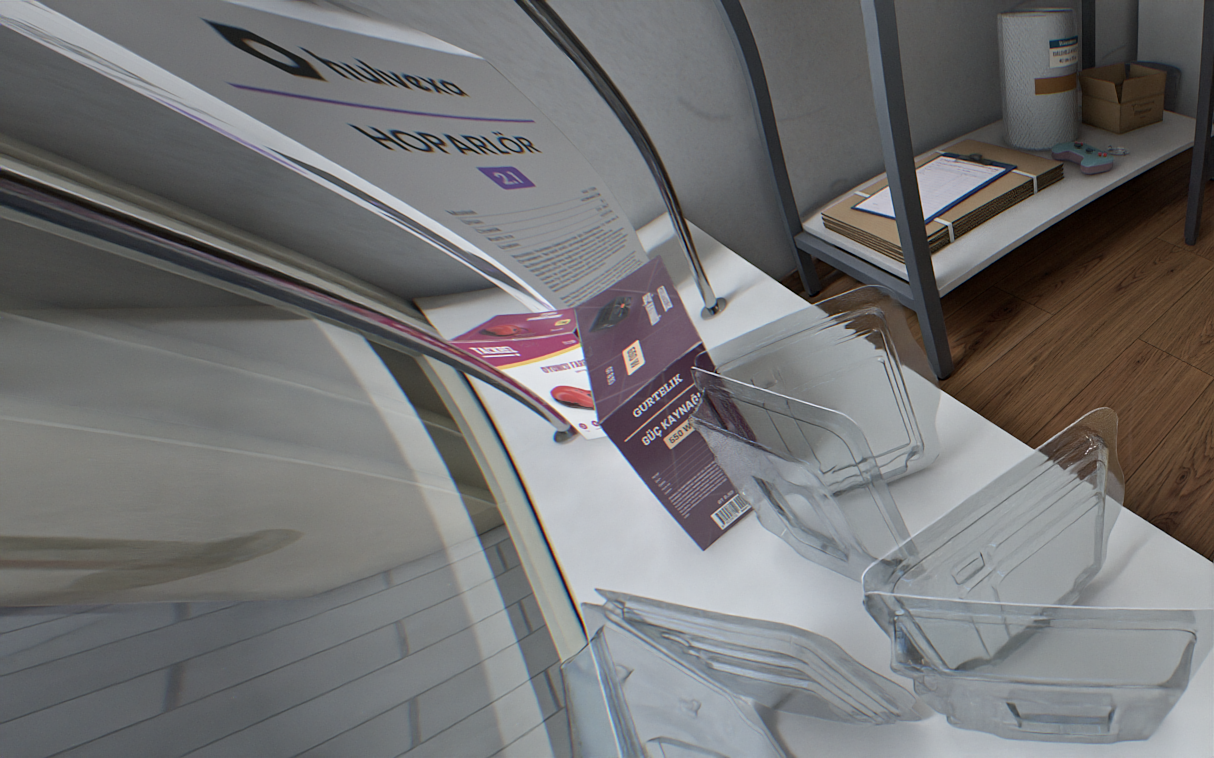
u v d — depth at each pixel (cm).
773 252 122.2
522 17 66.4
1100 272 136.7
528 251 48.5
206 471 70.5
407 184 43.2
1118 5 165.0
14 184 33.0
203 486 71.0
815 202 124.8
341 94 41.2
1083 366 115.9
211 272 35.4
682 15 75.3
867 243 108.1
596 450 49.1
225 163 61.9
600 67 39.6
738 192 104.1
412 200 43.5
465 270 71.1
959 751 33.5
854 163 127.8
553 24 37.4
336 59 41.0
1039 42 113.3
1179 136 146.7
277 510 74.2
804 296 134.0
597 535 42.0
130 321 64.1
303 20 40.3
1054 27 110.9
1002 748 33.7
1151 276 135.8
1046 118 131.1
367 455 74.5
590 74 39.2
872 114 122.7
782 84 96.2
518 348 39.5
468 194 45.0
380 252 67.2
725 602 39.3
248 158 62.2
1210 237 148.4
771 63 90.7
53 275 62.0
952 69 133.2
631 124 42.2
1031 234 111.6
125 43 38.3
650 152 44.6
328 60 40.8
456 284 71.2
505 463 55.1
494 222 46.3
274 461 71.9
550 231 49.3
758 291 65.9
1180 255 142.1
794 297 64.3
